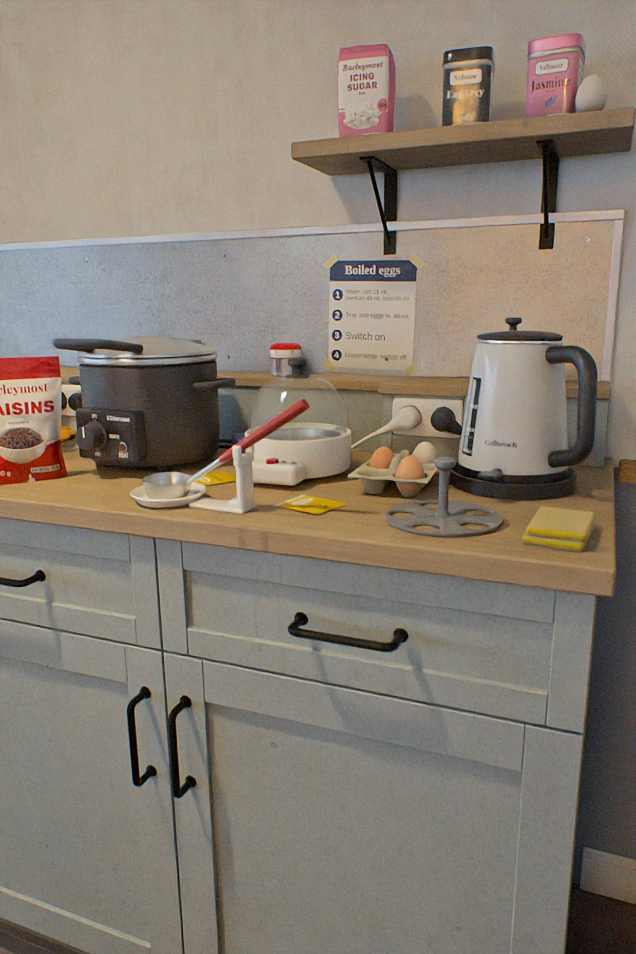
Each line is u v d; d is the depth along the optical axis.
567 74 1.014
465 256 1.240
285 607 0.887
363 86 1.130
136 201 1.462
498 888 0.864
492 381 0.958
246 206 1.374
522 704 0.790
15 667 1.099
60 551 1.009
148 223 1.463
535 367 0.937
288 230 1.346
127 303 1.521
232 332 1.443
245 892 1.025
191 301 1.462
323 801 0.934
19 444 1.062
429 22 1.180
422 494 0.991
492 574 0.753
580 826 1.408
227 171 1.373
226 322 1.443
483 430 0.973
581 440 0.906
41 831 1.166
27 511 0.985
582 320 1.193
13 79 1.505
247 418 1.361
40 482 1.082
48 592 1.036
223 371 1.457
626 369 1.188
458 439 1.180
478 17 1.152
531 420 0.946
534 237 1.191
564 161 1.152
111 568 0.980
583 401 0.895
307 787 0.939
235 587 0.909
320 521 0.872
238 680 0.932
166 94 1.384
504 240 1.210
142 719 1.012
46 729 1.105
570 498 0.962
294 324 1.388
